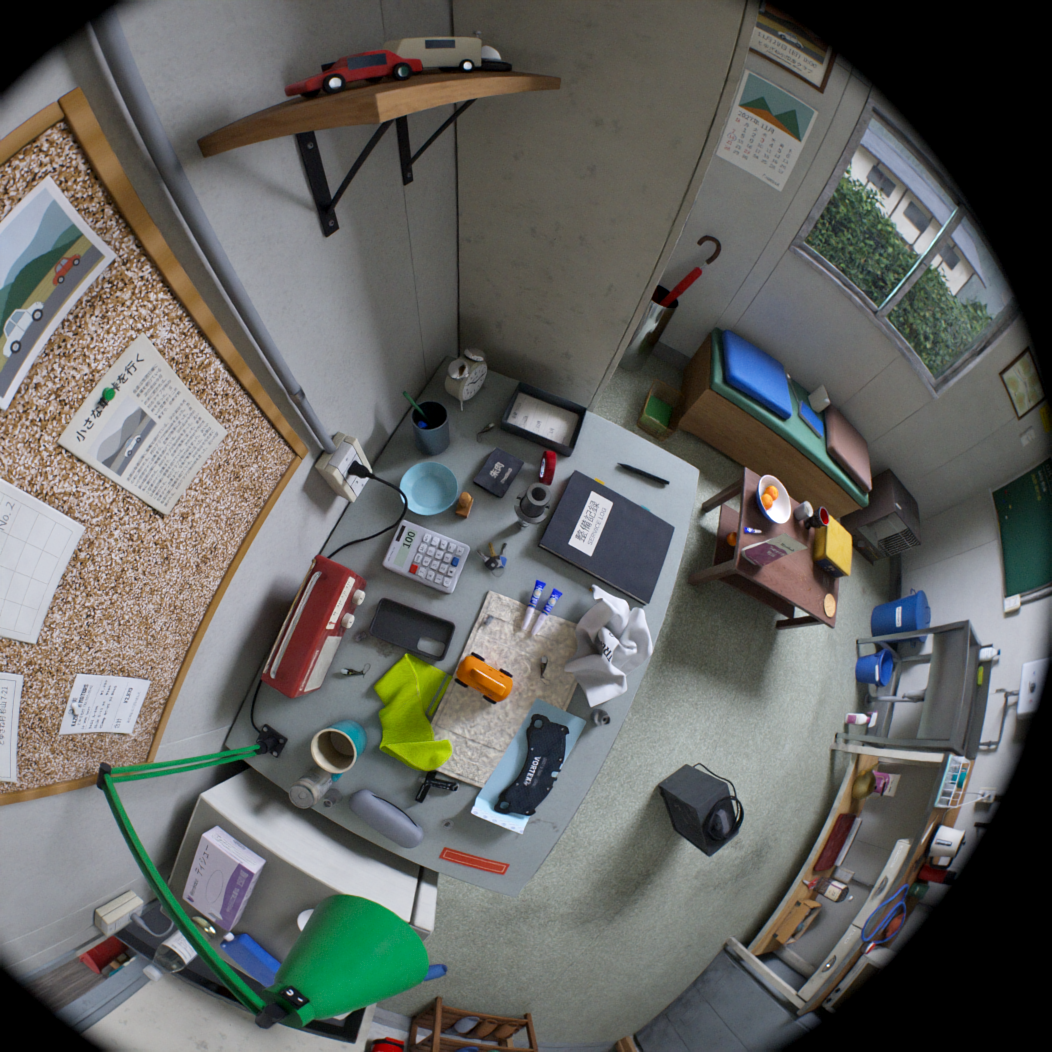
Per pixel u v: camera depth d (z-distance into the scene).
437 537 0.691
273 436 0.418
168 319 0.209
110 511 0.234
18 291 0.080
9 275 0.067
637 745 1.164
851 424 1.048
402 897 0.443
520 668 0.624
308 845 0.489
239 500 0.409
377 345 0.558
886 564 1.255
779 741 1.072
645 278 0.472
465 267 0.643
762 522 1.046
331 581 0.558
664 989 0.599
